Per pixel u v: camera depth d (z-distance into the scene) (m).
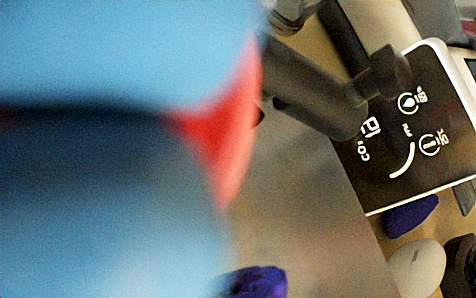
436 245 0.260
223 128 0.055
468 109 0.206
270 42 0.147
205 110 0.061
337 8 0.349
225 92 0.059
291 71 0.151
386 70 0.148
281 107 0.165
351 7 0.337
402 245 0.288
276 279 0.120
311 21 0.361
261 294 0.110
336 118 0.167
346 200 0.222
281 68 0.148
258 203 0.181
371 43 0.331
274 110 0.213
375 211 0.272
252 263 0.166
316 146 0.224
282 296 0.118
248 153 0.189
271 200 0.187
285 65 0.149
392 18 0.311
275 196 0.189
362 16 0.331
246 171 0.184
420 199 0.283
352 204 0.225
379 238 0.298
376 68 0.153
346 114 0.168
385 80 0.148
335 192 0.219
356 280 0.203
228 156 0.051
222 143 0.053
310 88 0.156
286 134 0.211
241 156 0.052
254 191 0.182
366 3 0.325
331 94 0.162
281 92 0.153
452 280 0.322
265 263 0.170
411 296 0.241
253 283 0.129
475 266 0.334
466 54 0.305
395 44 0.315
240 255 0.164
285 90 0.153
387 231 0.295
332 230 0.205
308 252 0.189
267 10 0.126
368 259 0.215
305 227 0.194
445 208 0.397
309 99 0.158
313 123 0.170
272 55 0.146
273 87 0.151
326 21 0.359
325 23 0.363
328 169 0.223
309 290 0.180
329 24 0.358
